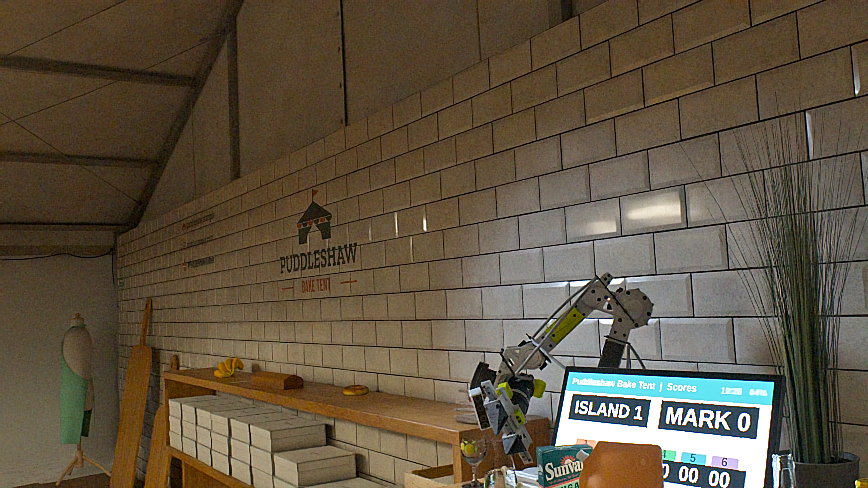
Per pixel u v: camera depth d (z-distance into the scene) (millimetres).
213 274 4745
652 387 1371
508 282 2312
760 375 1235
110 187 6702
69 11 4668
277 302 3864
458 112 2533
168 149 6201
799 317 1380
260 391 3204
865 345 1424
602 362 1659
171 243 5589
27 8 4571
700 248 1731
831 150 1481
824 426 1351
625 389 1411
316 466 2973
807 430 1365
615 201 1949
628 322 1660
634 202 1895
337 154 3299
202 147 5545
